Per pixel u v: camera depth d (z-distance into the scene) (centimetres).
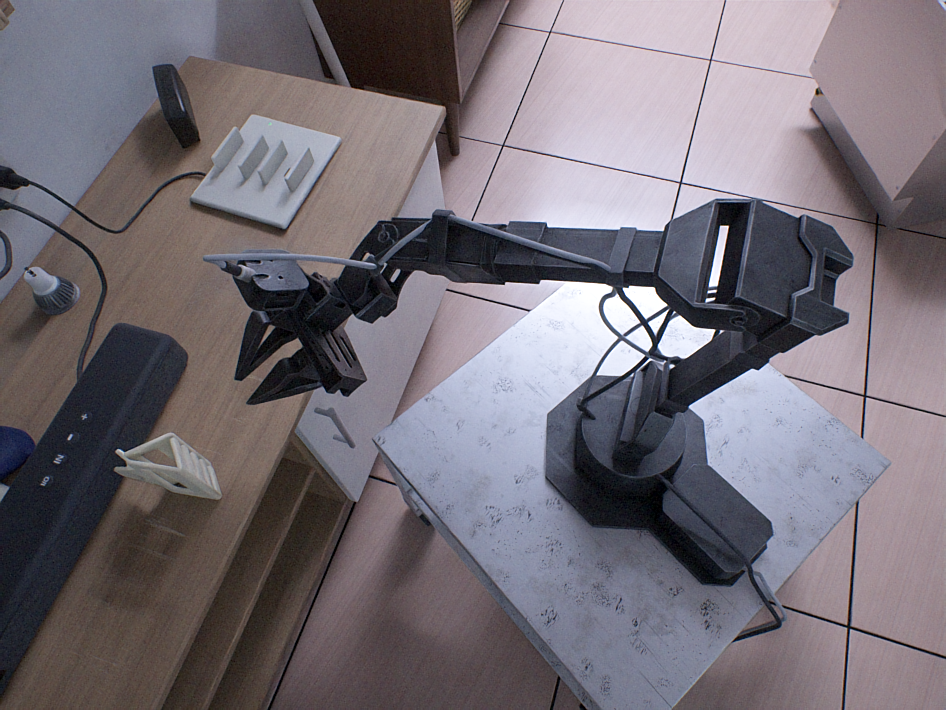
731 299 46.2
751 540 76.3
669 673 75.1
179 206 92.7
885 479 122.5
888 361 133.5
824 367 133.5
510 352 95.1
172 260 88.3
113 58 94.1
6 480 74.9
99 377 73.7
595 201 155.7
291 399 78.1
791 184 155.6
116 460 71.5
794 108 166.9
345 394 62.1
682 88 171.9
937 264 143.7
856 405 129.5
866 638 110.3
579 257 50.9
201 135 98.9
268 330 82.6
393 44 135.9
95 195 94.3
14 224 86.0
